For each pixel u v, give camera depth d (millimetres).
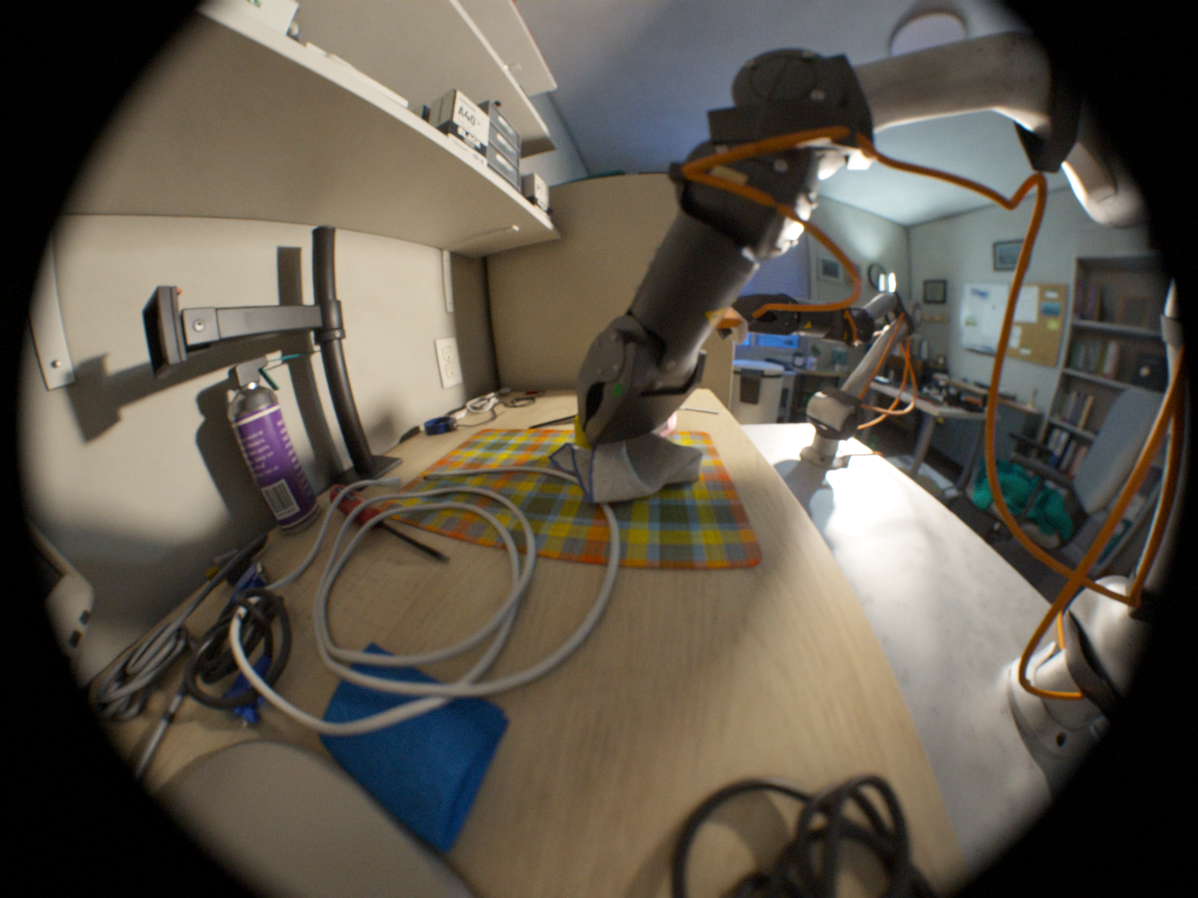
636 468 265
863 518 280
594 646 115
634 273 585
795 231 110
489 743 58
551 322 666
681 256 135
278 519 145
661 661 104
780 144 59
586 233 561
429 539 191
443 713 64
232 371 97
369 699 54
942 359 1208
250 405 115
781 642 98
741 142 80
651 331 182
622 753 59
